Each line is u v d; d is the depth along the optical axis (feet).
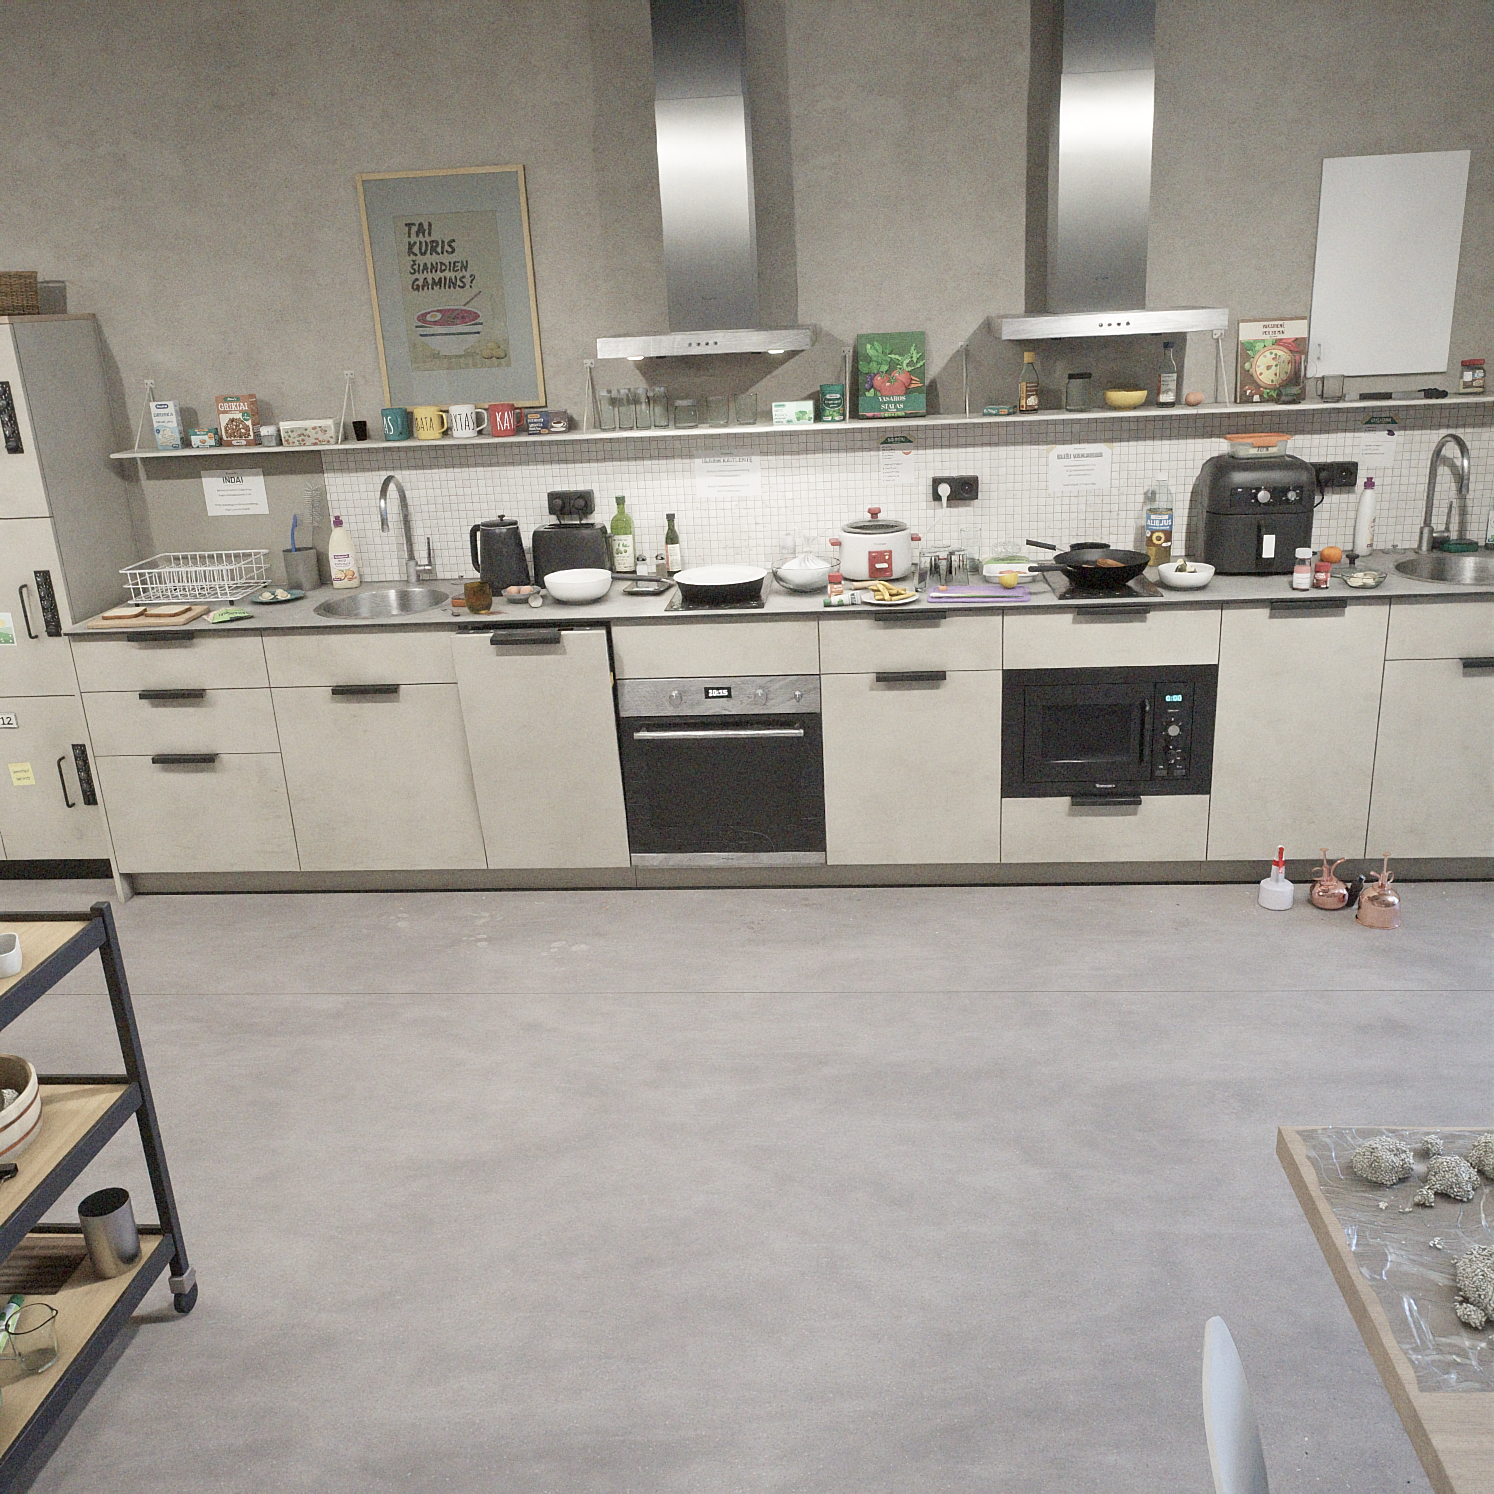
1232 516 12.934
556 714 13.029
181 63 13.475
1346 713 12.613
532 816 13.550
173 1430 7.517
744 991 11.893
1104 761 12.944
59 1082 7.959
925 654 12.759
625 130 13.340
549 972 12.403
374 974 12.532
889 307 13.666
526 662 12.811
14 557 13.640
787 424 13.695
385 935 13.297
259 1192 9.512
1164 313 12.002
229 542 14.980
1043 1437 7.185
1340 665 12.475
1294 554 12.969
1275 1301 8.042
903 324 13.707
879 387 13.736
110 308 14.302
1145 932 12.580
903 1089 10.335
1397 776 12.765
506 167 13.467
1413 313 13.229
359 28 13.242
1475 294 13.190
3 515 13.509
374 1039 11.421
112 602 14.548
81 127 13.745
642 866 13.769
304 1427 7.492
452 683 13.249
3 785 14.472
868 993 11.754
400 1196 9.393
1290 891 12.819
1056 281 12.734
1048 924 12.830
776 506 14.371
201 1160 9.906
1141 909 13.035
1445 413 13.534
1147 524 13.679
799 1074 10.601
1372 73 12.660
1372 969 11.724
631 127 13.327
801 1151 9.658
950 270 13.508
